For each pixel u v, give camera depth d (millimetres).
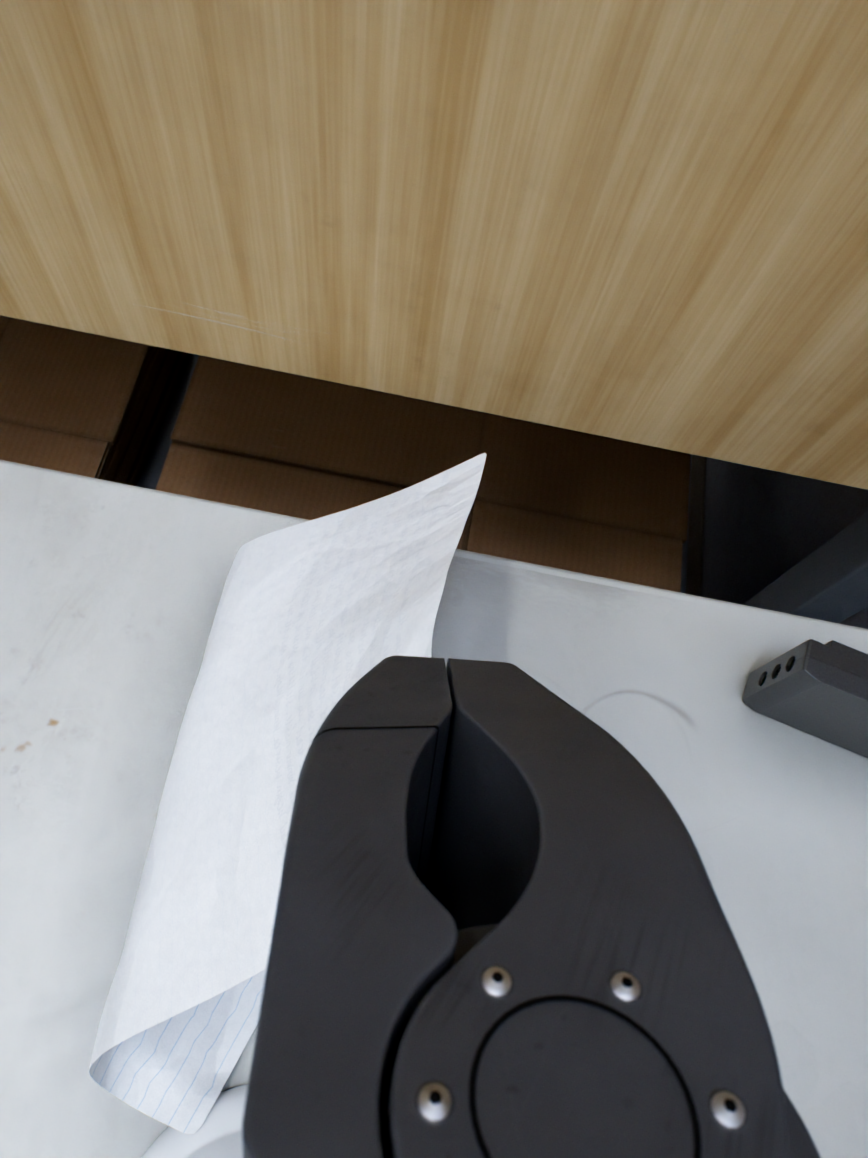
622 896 110
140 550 413
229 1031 333
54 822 360
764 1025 96
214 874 277
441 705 152
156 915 291
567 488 874
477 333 364
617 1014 95
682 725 408
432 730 142
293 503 834
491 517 851
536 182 286
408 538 316
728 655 425
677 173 273
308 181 302
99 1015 333
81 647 391
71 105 288
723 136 258
